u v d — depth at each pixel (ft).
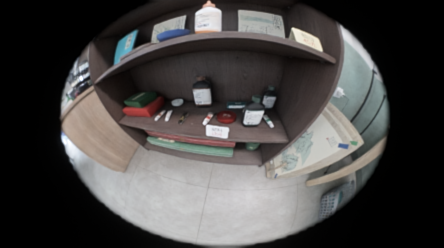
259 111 0.989
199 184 1.512
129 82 1.347
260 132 1.118
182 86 1.539
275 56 0.989
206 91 1.337
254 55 1.038
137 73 1.303
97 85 0.587
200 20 0.313
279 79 1.257
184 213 0.791
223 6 0.364
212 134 1.066
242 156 1.881
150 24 0.481
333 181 0.894
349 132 0.527
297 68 0.793
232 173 1.769
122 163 1.374
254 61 1.110
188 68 1.276
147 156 1.949
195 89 1.301
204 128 1.179
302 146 1.113
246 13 0.455
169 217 0.572
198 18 0.296
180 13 0.428
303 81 0.743
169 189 1.293
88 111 0.613
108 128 1.194
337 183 0.740
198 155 1.892
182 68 1.276
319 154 0.742
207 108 1.559
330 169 1.299
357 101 0.983
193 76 1.383
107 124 1.171
